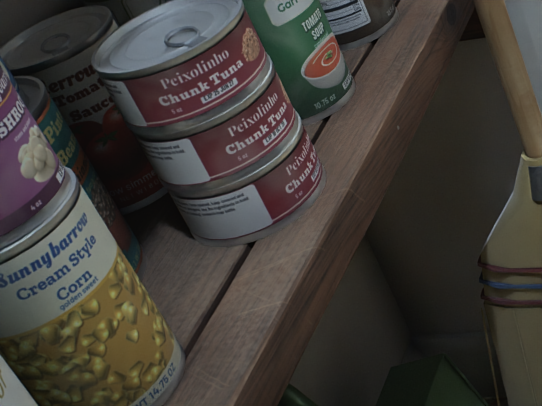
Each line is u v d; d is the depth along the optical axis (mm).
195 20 608
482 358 1179
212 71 575
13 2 706
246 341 548
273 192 615
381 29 803
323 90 715
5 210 457
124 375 508
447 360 1034
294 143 623
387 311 1152
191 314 581
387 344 1144
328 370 1025
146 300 527
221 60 577
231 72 583
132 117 587
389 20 808
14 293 467
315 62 706
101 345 497
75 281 482
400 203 1088
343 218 633
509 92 858
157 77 565
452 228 1093
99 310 493
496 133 1011
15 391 428
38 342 481
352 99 732
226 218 614
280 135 614
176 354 541
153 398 522
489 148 1023
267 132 605
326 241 612
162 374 526
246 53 591
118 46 609
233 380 526
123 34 623
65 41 663
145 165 686
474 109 1000
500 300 993
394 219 1103
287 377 560
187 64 566
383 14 802
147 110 578
